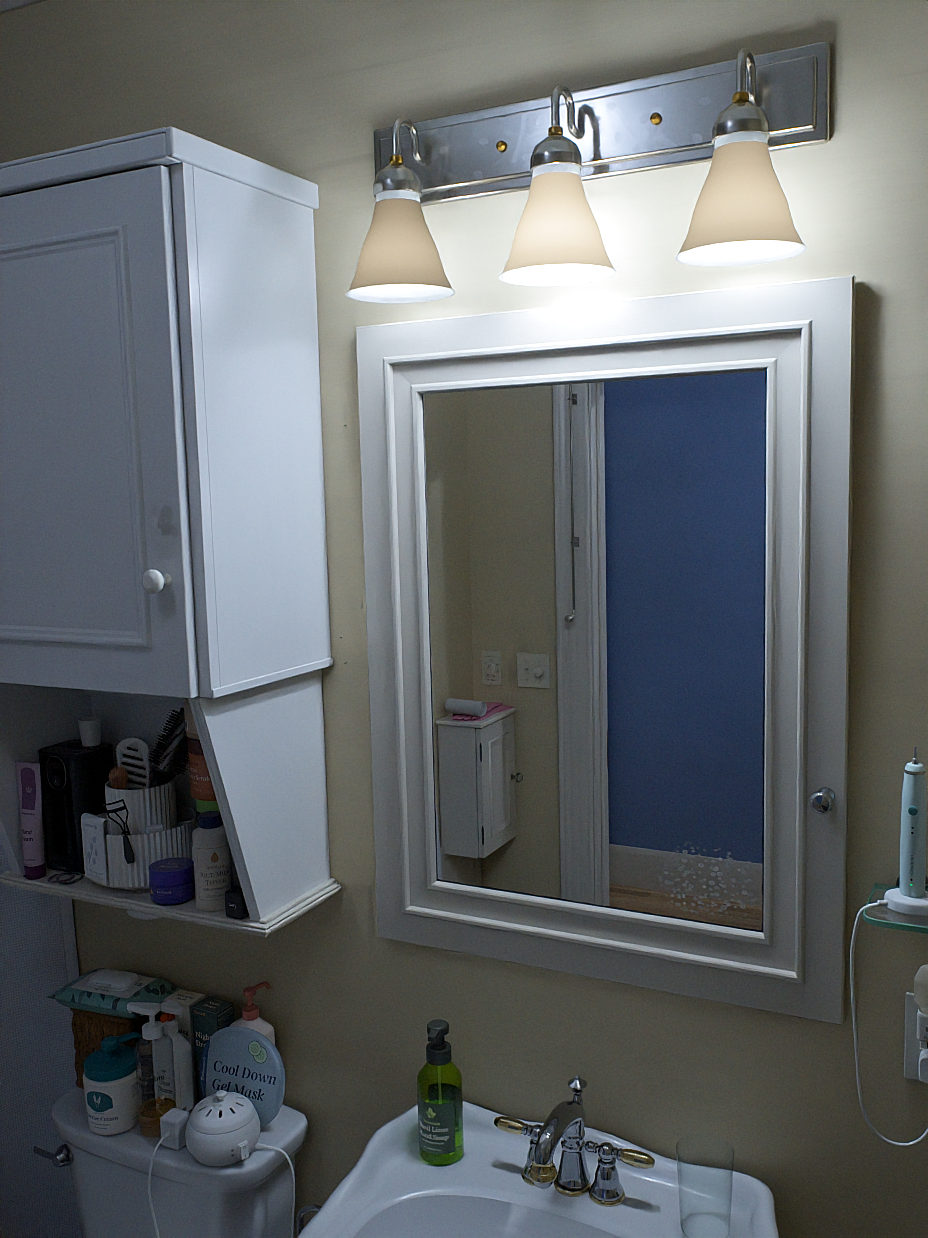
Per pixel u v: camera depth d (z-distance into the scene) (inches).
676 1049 60.75
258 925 63.29
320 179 64.56
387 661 65.17
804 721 54.38
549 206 52.86
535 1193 60.07
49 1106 81.51
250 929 63.37
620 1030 62.16
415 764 65.31
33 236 59.07
